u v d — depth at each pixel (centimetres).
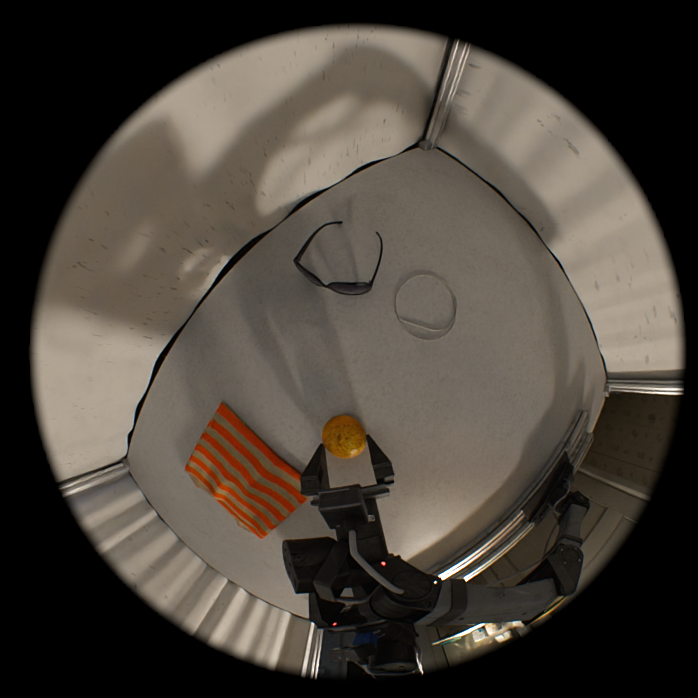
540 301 35.1
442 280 34.9
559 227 27.8
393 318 34.8
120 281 14.4
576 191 15.6
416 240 35.5
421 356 34.5
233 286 35.1
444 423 33.9
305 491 22.1
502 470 33.3
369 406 34.1
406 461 33.6
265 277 35.2
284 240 35.5
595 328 34.0
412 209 35.9
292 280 35.1
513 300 35.1
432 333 34.7
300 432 33.8
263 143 17.3
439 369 34.4
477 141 26.9
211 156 13.3
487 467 33.4
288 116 14.9
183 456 33.3
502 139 20.7
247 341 34.6
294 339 34.6
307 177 30.7
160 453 33.1
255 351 34.5
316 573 11.8
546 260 35.7
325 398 34.1
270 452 32.4
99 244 7.1
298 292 35.0
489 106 13.6
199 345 34.5
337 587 12.1
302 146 22.5
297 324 34.7
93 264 7.7
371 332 34.7
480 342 34.6
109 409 22.4
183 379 34.2
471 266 35.3
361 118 21.8
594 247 21.1
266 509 32.1
